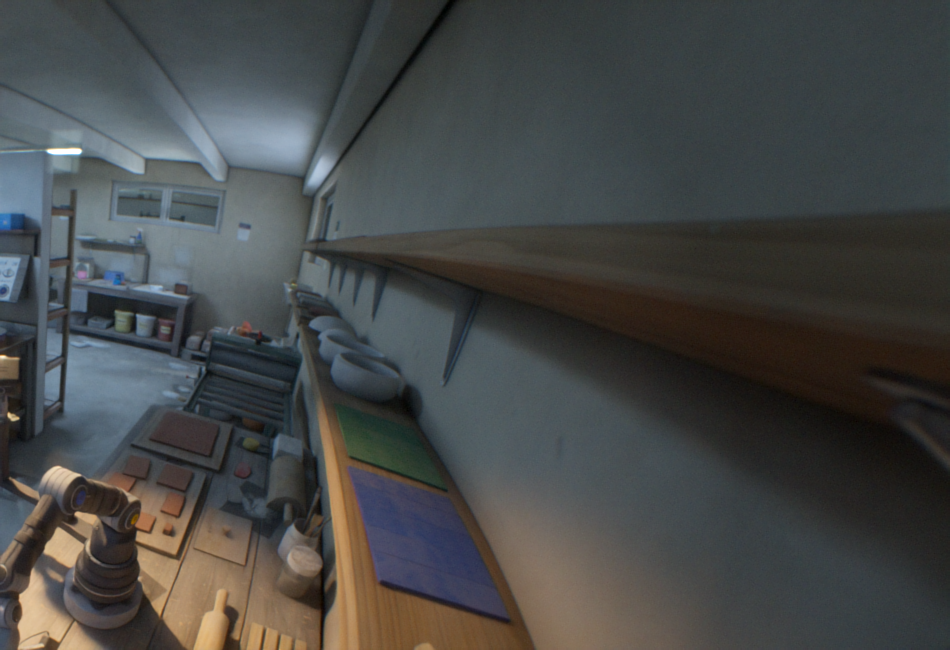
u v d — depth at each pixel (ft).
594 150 0.604
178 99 6.612
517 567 0.954
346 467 1.563
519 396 1.114
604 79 0.485
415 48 2.070
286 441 4.813
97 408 12.099
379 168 3.683
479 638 0.815
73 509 1.900
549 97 0.759
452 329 1.664
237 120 7.710
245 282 15.886
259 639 2.593
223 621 2.569
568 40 0.577
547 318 0.950
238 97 6.181
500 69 1.045
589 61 0.519
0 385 2.545
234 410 5.926
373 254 1.649
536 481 0.948
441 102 1.822
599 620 0.557
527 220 1.042
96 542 2.522
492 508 1.187
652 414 0.492
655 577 0.426
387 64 2.528
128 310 17.446
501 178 1.210
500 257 0.516
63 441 10.385
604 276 0.262
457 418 1.617
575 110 0.643
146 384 13.959
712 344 0.210
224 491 4.109
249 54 4.245
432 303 2.095
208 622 2.575
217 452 4.671
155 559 3.285
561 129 0.736
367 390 2.236
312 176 9.306
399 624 0.889
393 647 0.831
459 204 1.697
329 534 3.405
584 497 0.708
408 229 2.646
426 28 1.734
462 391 1.601
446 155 1.836
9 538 7.416
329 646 2.488
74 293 17.367
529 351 1.063
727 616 0.252
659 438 0.467
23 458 9.651
